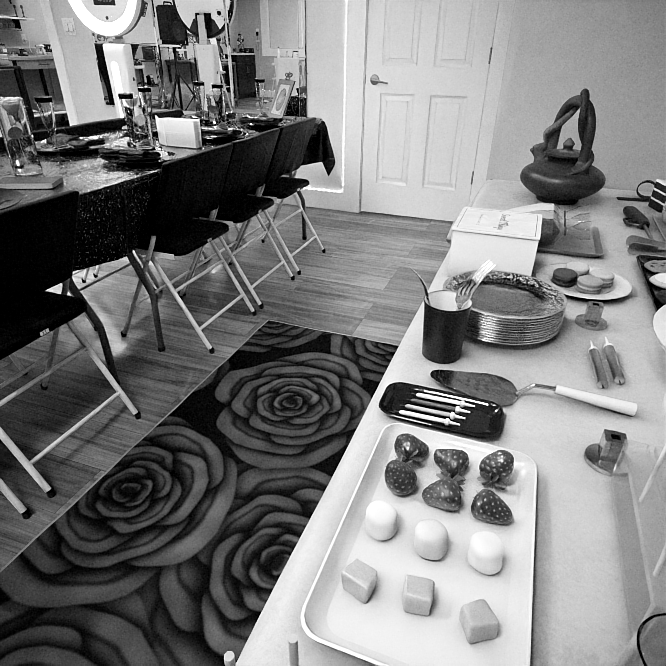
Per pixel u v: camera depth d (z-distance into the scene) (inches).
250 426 70.57
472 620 15.55
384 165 150.60
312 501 59.28
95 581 50.49
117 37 138.98
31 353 86.58
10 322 59.25
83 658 44.40
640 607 17.18
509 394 26.99
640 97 61.76
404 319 98.70
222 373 81.33
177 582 50.42
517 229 38.78
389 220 152.86
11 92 282.64
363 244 134.69
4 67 200.20
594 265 43.12
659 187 56.61
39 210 54.13
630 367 29.69
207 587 49.99
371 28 135.44
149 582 50.41
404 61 136.60
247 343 89.42
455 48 131.00
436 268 121.03
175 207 78.64
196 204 84.28
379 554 18.57
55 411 73.36
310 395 76.86
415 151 145.70
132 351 87.48
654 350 31.35
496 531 19.51
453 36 129.98
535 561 18.57
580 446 23.84
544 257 44.62
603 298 36.53
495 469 20.92
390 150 148.04
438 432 23.46
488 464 21.10
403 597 16.45
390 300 105.85
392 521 18.65
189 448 66.68
